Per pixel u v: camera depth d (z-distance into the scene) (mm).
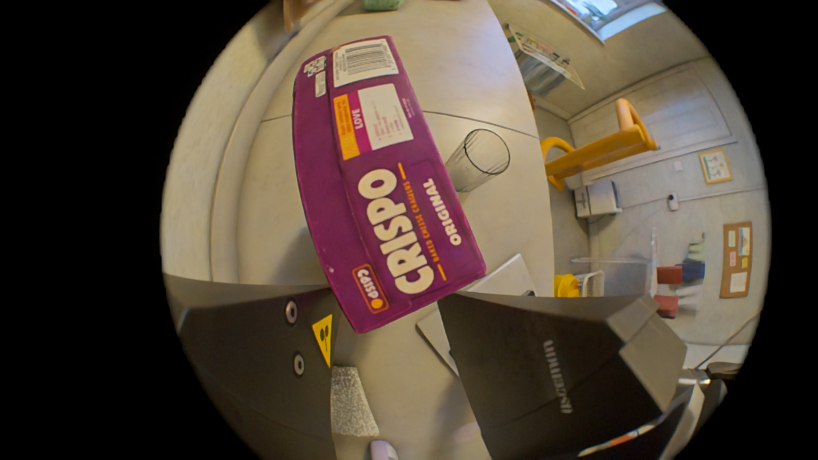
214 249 86
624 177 1416
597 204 1517
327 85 54
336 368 195
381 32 253
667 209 1009
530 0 465
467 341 61
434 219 71
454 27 340
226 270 112
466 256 75
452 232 74
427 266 69
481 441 287
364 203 62
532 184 375
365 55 61
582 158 754
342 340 217
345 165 59
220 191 95
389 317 64
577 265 1776
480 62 357
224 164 92
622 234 1498
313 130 55
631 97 1065
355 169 61
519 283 333
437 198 72
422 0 302
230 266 123
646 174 1174
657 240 980
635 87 956
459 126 318
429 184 71
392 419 223
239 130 104
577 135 1882
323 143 57
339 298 58
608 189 1386
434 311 277
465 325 64
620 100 569
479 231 318
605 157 1151
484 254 319
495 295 66
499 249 332
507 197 346
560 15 536
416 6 292
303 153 54
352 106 60
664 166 970
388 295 63
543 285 370
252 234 165
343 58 56
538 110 1750
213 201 83
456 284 74
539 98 1621
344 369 199
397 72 68
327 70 53
